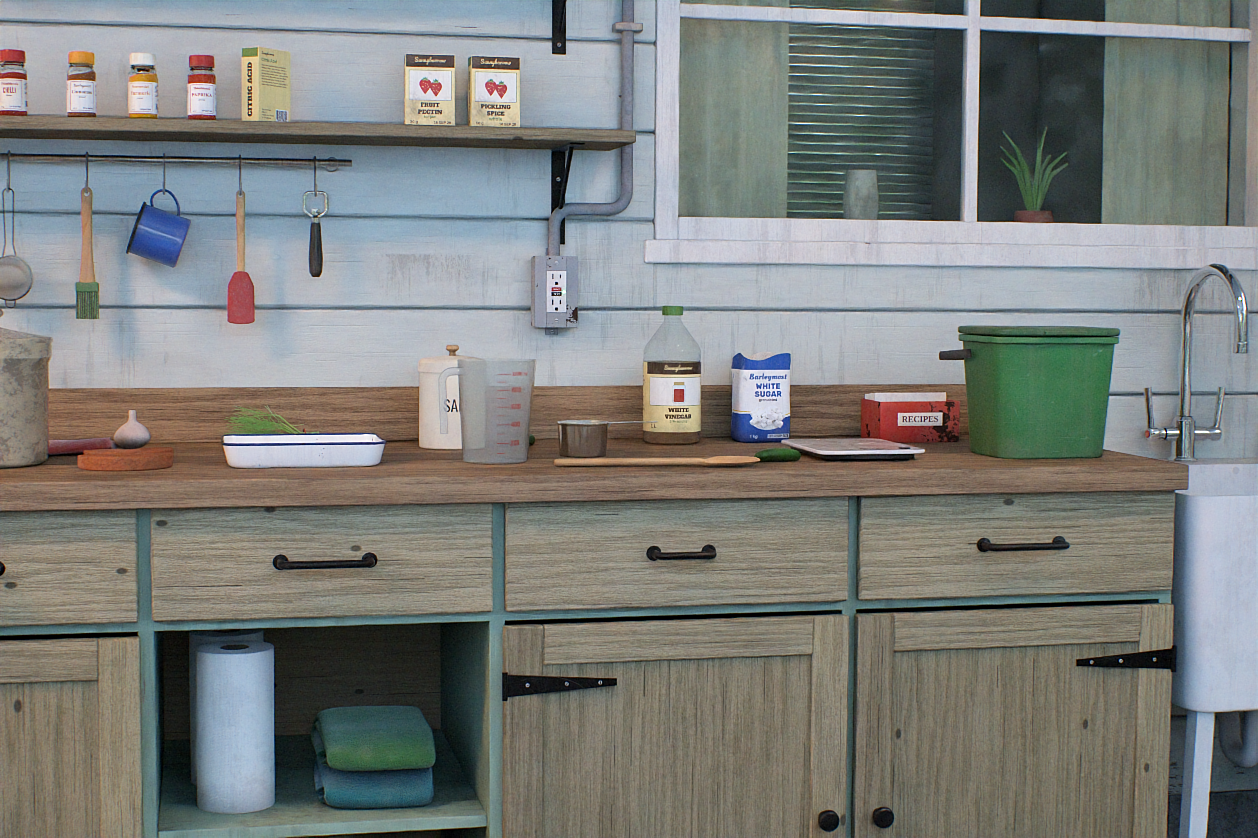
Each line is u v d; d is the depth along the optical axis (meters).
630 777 2.721
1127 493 2.858
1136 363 3.496
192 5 3.082
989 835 2.851
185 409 3.104
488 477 2.616
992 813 2.850
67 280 3.068
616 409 3.264
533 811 2.685
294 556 2.589
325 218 3.156
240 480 2.542
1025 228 3.425
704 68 3.427
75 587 2.527
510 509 2.651
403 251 3.185
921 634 2.797
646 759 2.724
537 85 3.216
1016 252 3.416
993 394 2.930
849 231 3.352
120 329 3.092
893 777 2.810
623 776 2.718
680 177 3.461
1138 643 2.884
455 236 3.203
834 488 2.728
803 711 2.772
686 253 3.281
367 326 3.180
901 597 2.788
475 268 3.214
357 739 2.747
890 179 5.962
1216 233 3.510
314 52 3.130
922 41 5.946
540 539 2.663
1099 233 3.458
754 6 3.342
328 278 3.161
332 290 3.163
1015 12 6.049
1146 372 3.502
